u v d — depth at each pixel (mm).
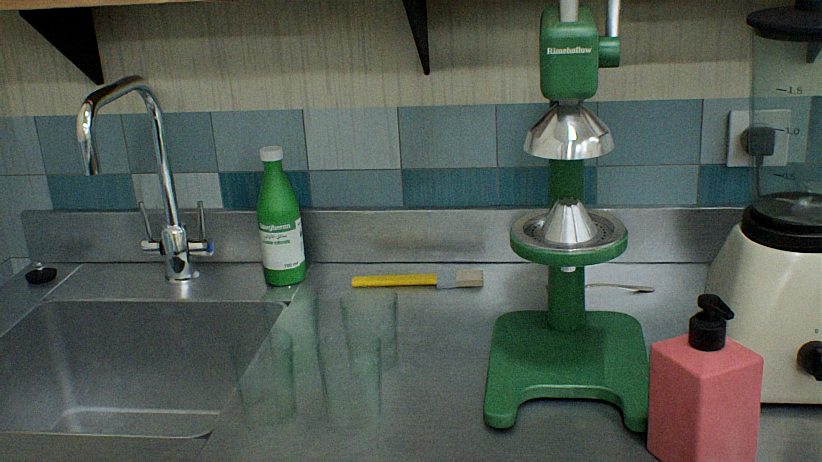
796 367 994
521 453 967
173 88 1442
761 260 998
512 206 1422
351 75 1394
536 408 1046
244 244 1498
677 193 1388
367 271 1446
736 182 1369
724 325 874
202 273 1478
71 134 1496
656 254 1404
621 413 1026
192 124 1459
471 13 1336
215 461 987
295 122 1434
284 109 1429
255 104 1433
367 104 1407
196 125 1459
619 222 1038
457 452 976
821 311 977
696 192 1383
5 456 1020
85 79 1458
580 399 1059
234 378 1420
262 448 1004
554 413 1035
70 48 1351
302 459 981
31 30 1441
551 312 1174
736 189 1373
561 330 1171
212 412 1445
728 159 1350
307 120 1430
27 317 1372
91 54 1413
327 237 1472
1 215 1569
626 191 1398
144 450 1015
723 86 1322
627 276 1369
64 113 1484
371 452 985
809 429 976
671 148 1365
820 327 977
